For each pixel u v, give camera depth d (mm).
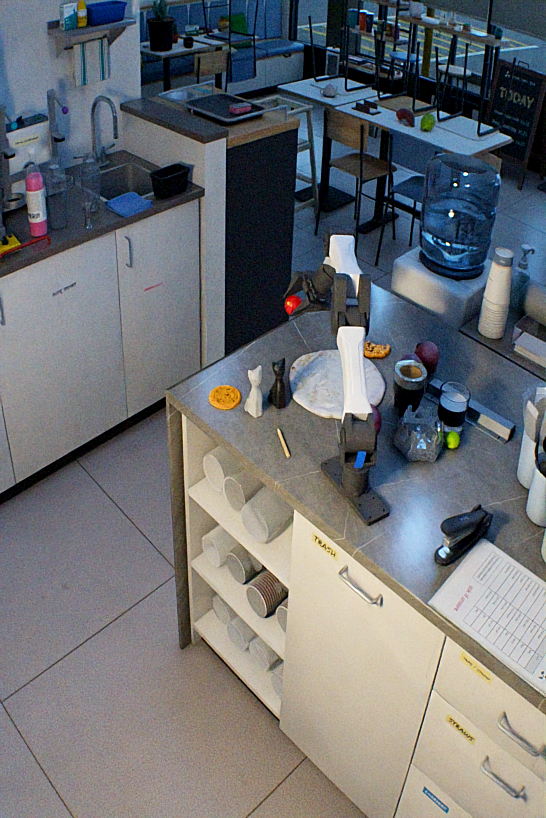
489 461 1708
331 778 1931
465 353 2074
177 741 2128
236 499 1967
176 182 2875
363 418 1581
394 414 1837
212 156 2937
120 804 1951
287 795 2006
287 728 2029
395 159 4251
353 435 1538
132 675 2301
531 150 6177
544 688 1214
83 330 2797
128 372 3065
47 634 2399
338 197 5479
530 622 1334
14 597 2510
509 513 1572
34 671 2279
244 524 1918
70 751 2069
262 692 2141
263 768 2072
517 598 1381
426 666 1460
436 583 1416
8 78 2768
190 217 3003
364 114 4598
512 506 1590
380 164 4749
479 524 1508
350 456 1578
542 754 1269
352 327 1655
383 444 1744
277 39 8173
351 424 1547
